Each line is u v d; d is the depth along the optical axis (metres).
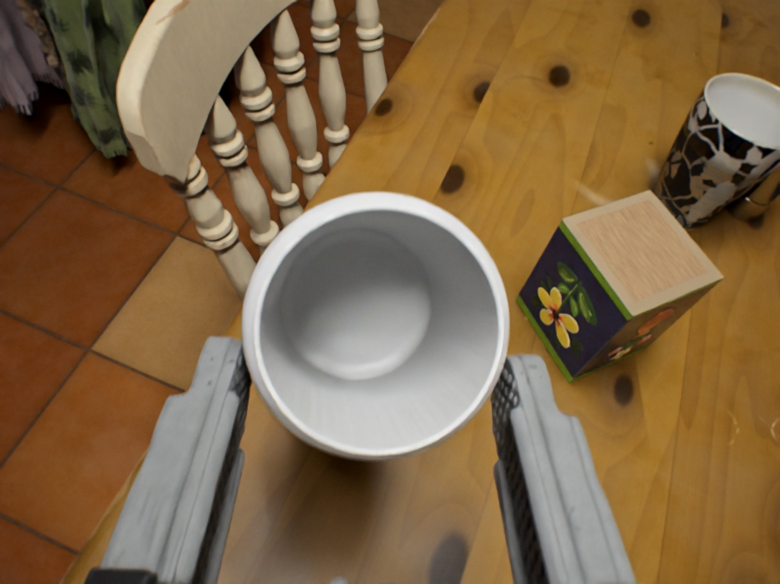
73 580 0.310
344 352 0.243
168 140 0.433
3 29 1.158
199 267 1.308
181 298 1.260
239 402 0.157
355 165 0.500
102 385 1.135
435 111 0.550
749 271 0.489
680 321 0.452
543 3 0.678
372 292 0.243
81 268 1.270
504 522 0.147
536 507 0.125
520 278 0.456
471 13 0.648
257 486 0.348
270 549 0.330
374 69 0.759
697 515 0.370
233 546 0.329
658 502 0.372
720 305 0.465
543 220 0.492
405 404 0.190
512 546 0.140
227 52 0.513
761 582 0.352
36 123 1.484
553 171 0.526
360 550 0.336
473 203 0.493
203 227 0.527
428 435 0.156
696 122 0.428
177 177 0.450
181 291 1.269
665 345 0.438
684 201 0.472
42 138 1.458
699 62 0.652
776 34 0.710
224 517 0.139
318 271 0.240
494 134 0.543
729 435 0.404
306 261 0.238
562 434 0.140
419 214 0.150
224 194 1.430
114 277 1.268
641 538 0.358
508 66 0.603
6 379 1.117
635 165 0.544
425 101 0.556
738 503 0.377
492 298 0.157
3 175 1.381
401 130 0.531
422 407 0.180
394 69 1.771
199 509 0.116
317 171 0.756
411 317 0.246
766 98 0.445
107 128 1.239
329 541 0.336
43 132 1.470
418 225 0.170
